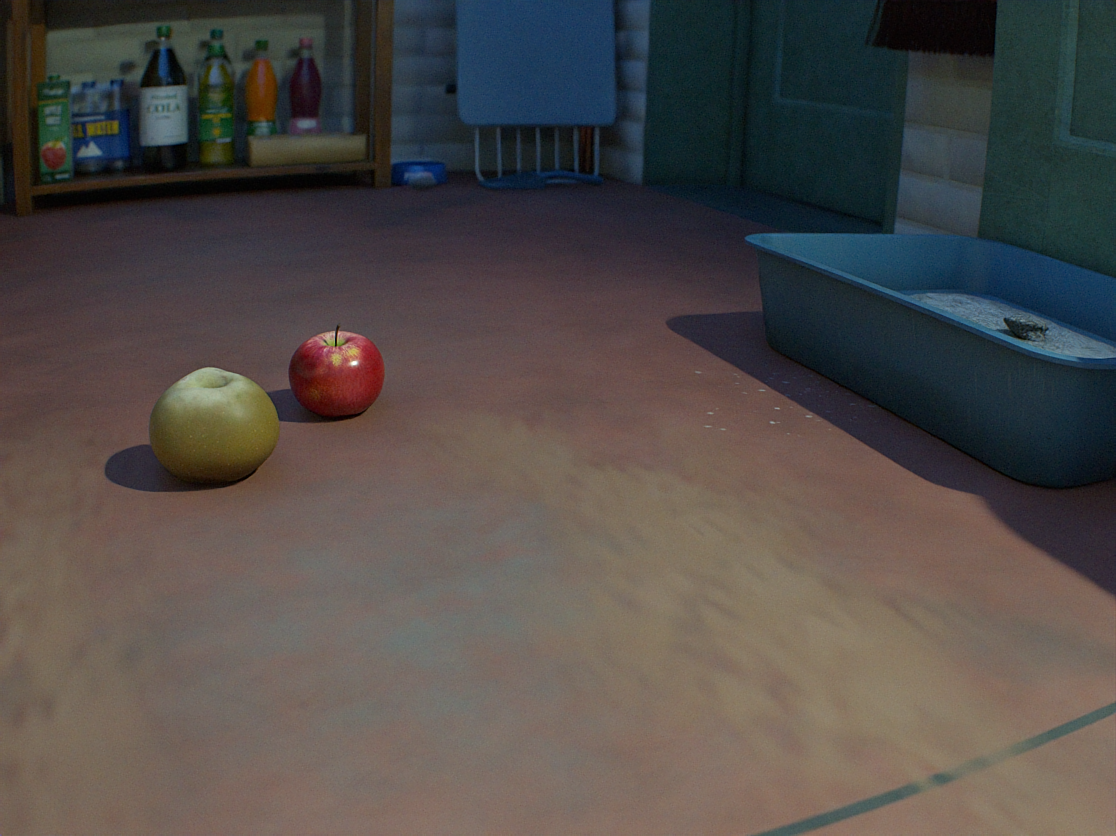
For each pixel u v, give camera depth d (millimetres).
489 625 494
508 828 355
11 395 783
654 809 368
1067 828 346
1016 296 1043
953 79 1262
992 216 1086
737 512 628
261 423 625
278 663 450
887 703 434
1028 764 388
